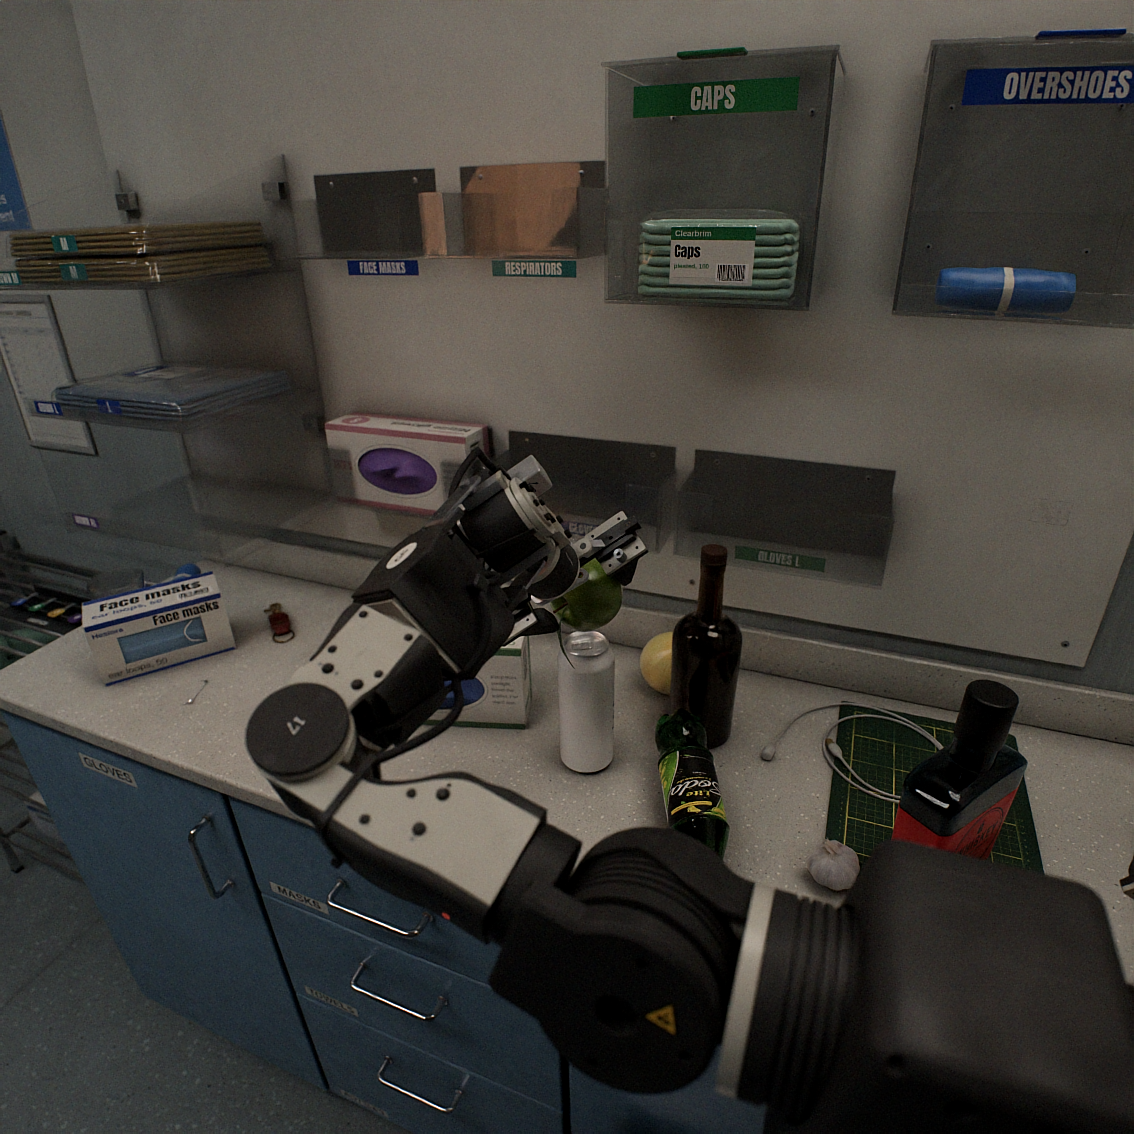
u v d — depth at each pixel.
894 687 0.974
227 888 1.006
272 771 0.379
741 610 1.031
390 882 0.379
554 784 0.853
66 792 1.111
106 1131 1.273
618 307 0.897
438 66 0.850
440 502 1.043
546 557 0.583
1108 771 0.846
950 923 0.300
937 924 0.300
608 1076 0.335
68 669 1.079
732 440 0.916
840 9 0.683
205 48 0.951
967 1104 0.255
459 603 0.481
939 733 0.914
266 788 0.851
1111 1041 0.252
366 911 0.903
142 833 1.063
